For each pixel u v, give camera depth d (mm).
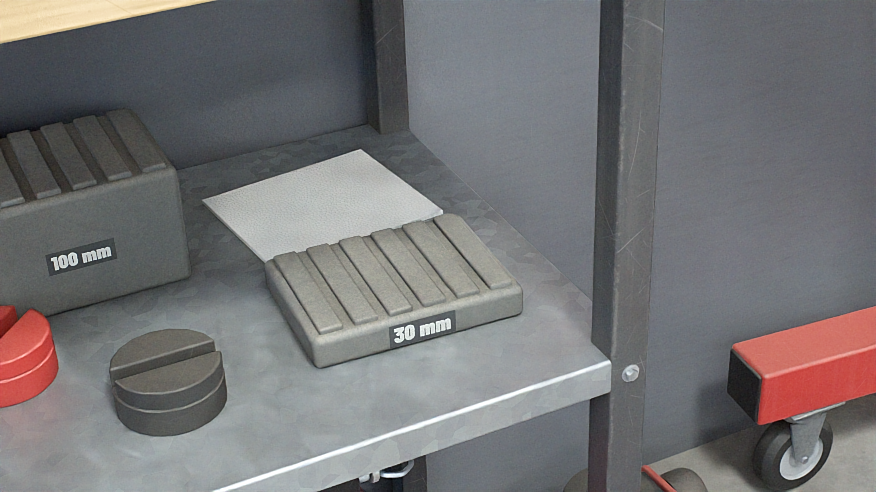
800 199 1626
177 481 878
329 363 970
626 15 837
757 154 1562
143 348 939
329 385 957
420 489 1503
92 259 1030
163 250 1053
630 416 1001
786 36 1500
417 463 1483
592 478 1046
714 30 1453
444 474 1577
